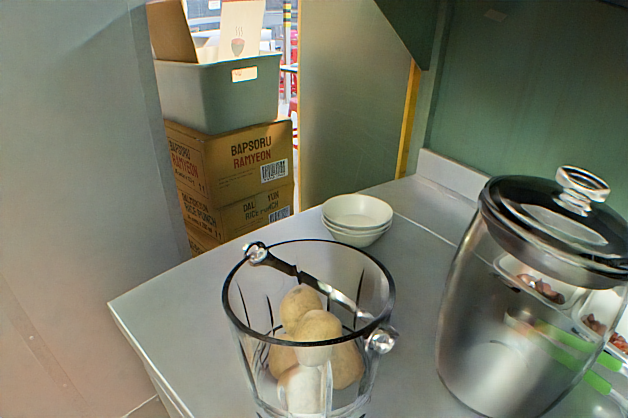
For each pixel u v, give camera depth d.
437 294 0.536
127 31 0.345
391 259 0.575
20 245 0.434
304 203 1.204
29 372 0.562
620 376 0.484
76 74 0.341
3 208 0.383
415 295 0.529
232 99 0.794
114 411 0.773
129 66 0.383
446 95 0.713
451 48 0.631
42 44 0.284
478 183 0.699
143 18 0.345
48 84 0.324
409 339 0.479
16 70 0.283
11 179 0.368
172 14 0.593
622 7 0.375
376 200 0.589
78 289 0.554
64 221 0.466
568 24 0.463
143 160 0.499
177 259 0.671
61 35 0.292
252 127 0.883
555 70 0.536
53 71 0.317
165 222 0.603
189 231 1.170
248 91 0.806
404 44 0.587
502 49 0.570
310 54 0.808
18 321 0.496
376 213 0.594
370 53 0.710
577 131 0.585
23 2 0.232
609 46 0.446
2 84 0.282
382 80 0.741
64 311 0.556
